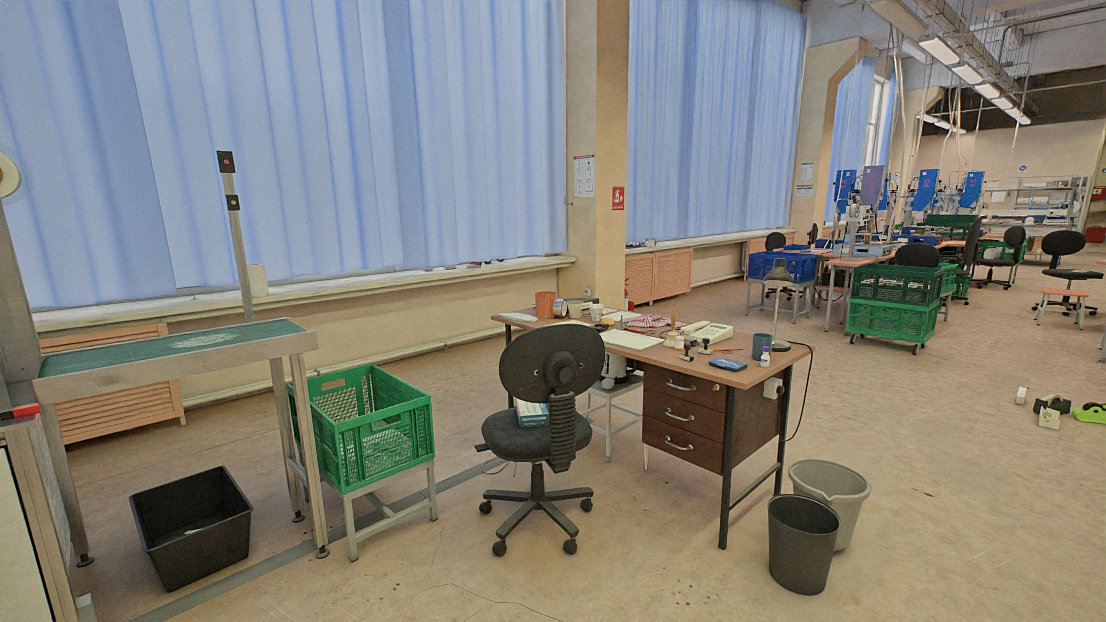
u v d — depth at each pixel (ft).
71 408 9.320
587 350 6.050
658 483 8.136
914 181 47.554
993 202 43.768
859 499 6.089
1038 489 7.870
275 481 8.402
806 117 29.444
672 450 6.889
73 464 9.114
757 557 6.447
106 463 9.120
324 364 13.334
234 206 6.252
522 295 17.737
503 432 6.656
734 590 5.915
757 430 6.978
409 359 14.774
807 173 29.892
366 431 6.329
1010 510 7.359
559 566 6.336
